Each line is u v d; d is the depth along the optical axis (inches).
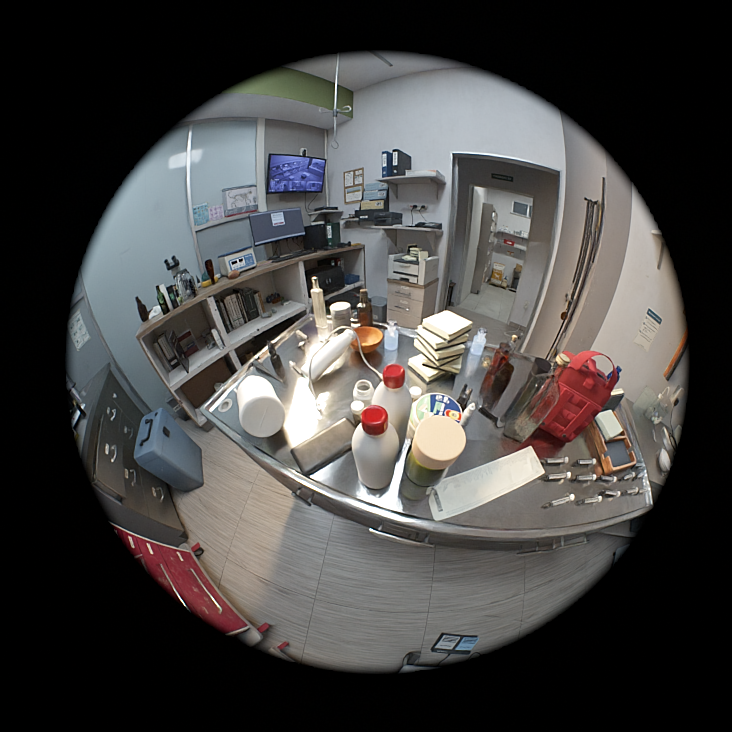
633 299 13.11
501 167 56.80
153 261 29.65
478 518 10.26
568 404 12.14
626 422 12.39
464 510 10.95
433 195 53.51
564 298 31.81
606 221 11.00
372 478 11.04
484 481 12.52
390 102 30.86
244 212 49.78
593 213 12.72
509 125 20.66
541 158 23.34
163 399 46.09
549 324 40.67
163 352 37.10
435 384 21.32
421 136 38.98
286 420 17.55
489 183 67.18
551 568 16.18
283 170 46.49
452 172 44.52
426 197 55.32
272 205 56.91
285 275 67.79
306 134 44.82
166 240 30.55
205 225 39.89
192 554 15.89
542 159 23.38
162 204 22.21
